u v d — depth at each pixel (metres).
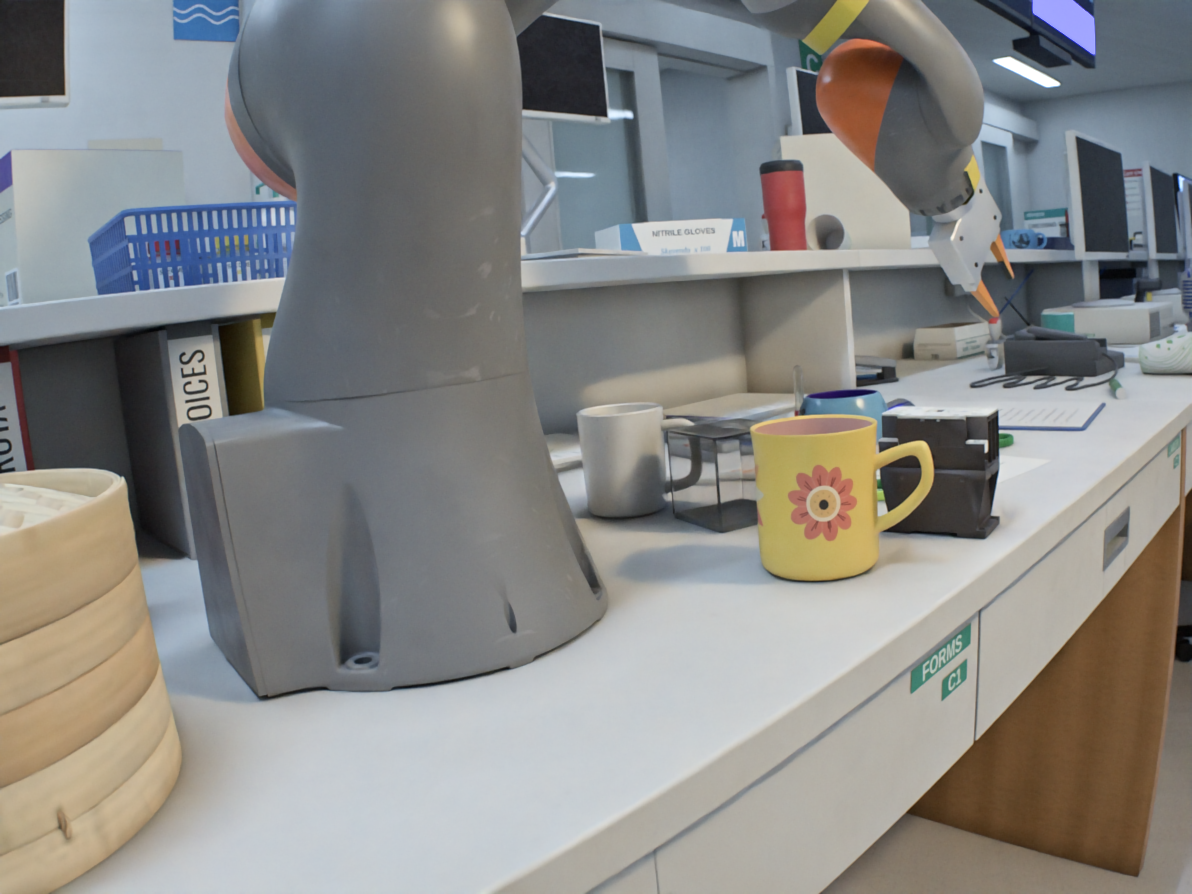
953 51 0.772
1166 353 1.379
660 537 0.728
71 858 0.282
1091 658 1.251
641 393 1.484
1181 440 1.110
